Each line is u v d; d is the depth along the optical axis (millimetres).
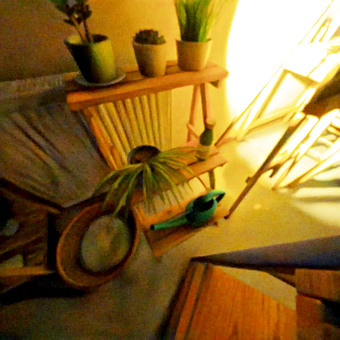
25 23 350
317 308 87
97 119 492
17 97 353
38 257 665
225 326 310
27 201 706
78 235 801
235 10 550
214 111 948
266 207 976
